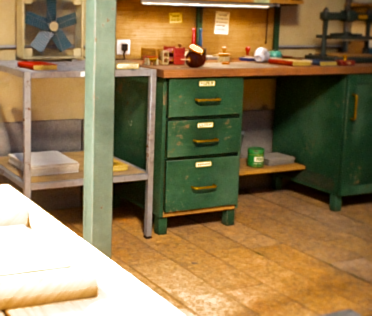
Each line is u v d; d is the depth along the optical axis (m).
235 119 3.868
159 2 4.019
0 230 1.263
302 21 4.839
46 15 3.870
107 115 2.206
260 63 4.199
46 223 1.224
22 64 3.491
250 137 4.780
